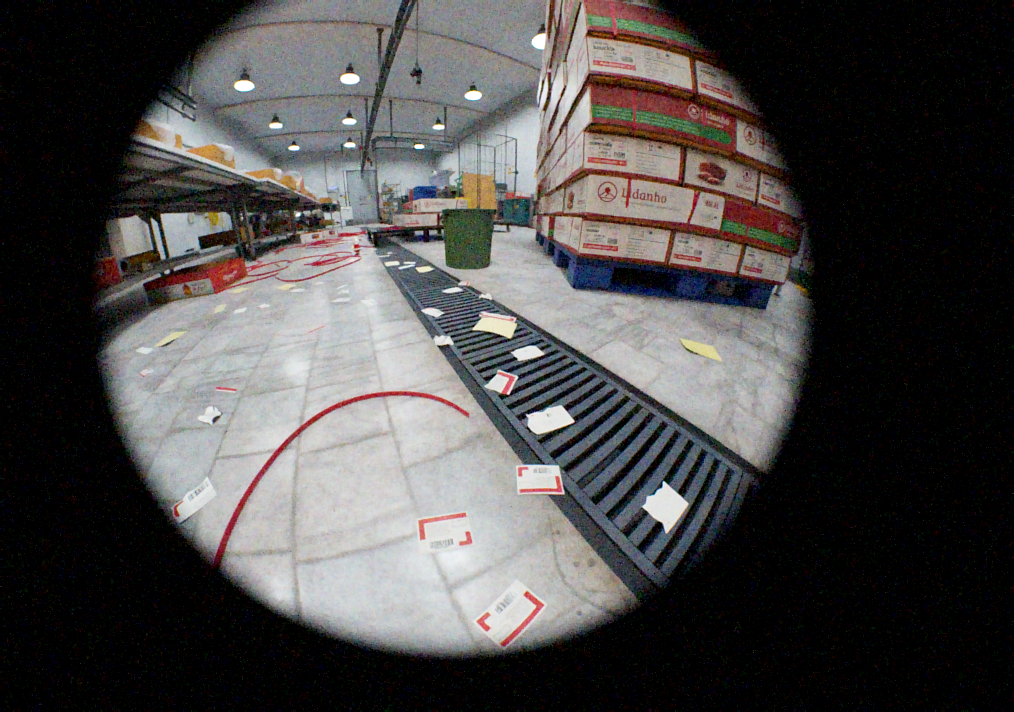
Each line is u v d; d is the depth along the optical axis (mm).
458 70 4091
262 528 149
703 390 313
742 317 575
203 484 167
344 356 487
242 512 157
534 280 1033
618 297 812
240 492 179
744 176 448
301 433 287
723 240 590
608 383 382
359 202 11144
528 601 107
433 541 169
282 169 8841
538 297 823
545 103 1415
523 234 3427
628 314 662
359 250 1958
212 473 187
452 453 275
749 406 237
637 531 145
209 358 433
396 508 203
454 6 2137
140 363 349
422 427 317
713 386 314
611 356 460
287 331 589
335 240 3220
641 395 339
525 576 131
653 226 680
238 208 2985
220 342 509
